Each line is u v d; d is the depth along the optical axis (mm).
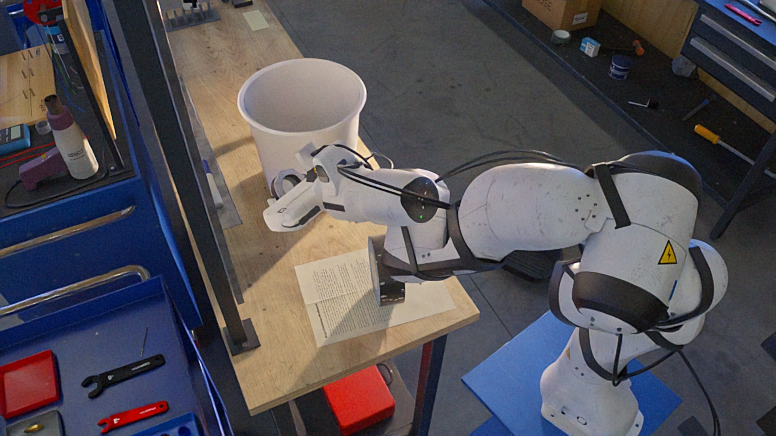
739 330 2200
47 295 1252
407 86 3229
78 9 1481
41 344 1227
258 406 1052
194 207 839
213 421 1467
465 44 3533
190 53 1823
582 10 3176
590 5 3176
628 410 1090
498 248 749
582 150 2897
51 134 1584
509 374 1220
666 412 1161
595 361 1000
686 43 2303
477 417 1966
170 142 743
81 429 1103
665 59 3087
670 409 1166
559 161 770
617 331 629
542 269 2388
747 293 2320
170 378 1185
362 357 1123
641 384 1204
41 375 1174
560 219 634
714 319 2235
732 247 2486
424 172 930
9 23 1962
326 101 1402
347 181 905
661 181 625
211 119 1600
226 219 1104
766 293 2320
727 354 2129
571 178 642
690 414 1970
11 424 1084
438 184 935
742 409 1978
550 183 641
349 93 1337
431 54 3450
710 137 2602
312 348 1134
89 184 1448
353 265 1271
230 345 1130
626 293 598
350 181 903
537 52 3492
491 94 3194
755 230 2555
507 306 2271
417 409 1615
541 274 2372
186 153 767
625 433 1114
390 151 2865
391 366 1852
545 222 640
